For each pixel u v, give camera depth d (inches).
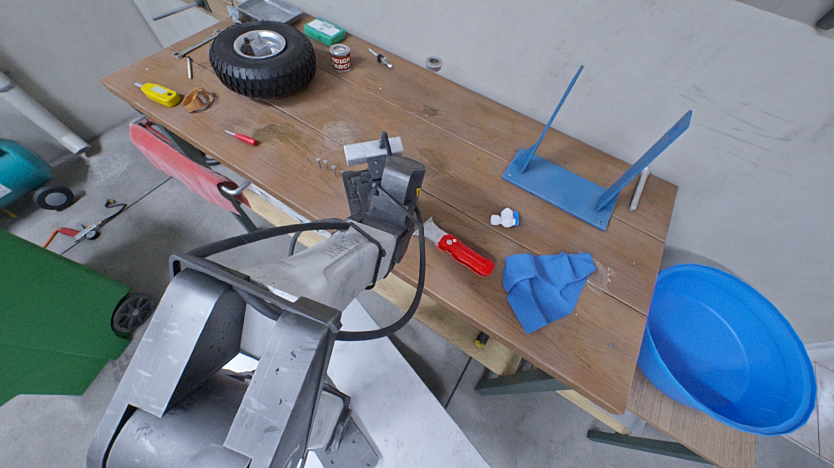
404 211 15.54
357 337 8.69
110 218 59.52
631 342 22.08
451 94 34.07
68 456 41.88
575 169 30.03
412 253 24.11
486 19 28.70
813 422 51.93
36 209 59.16
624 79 26.21
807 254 28.39
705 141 26.28
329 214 25.22
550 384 26.86
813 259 28.43
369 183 19.69
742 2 19.66
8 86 52.22
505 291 23.19
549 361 20.96
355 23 37.02
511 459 45.88
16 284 33.43
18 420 43.32
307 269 8.38
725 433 28.60
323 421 13.20
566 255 23.19
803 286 30.74
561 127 32.42
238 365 20.84
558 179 28.77
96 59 62.39
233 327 7.15
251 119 29.71
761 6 19.36
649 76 25.11
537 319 21.62
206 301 6.23
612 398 20.15
